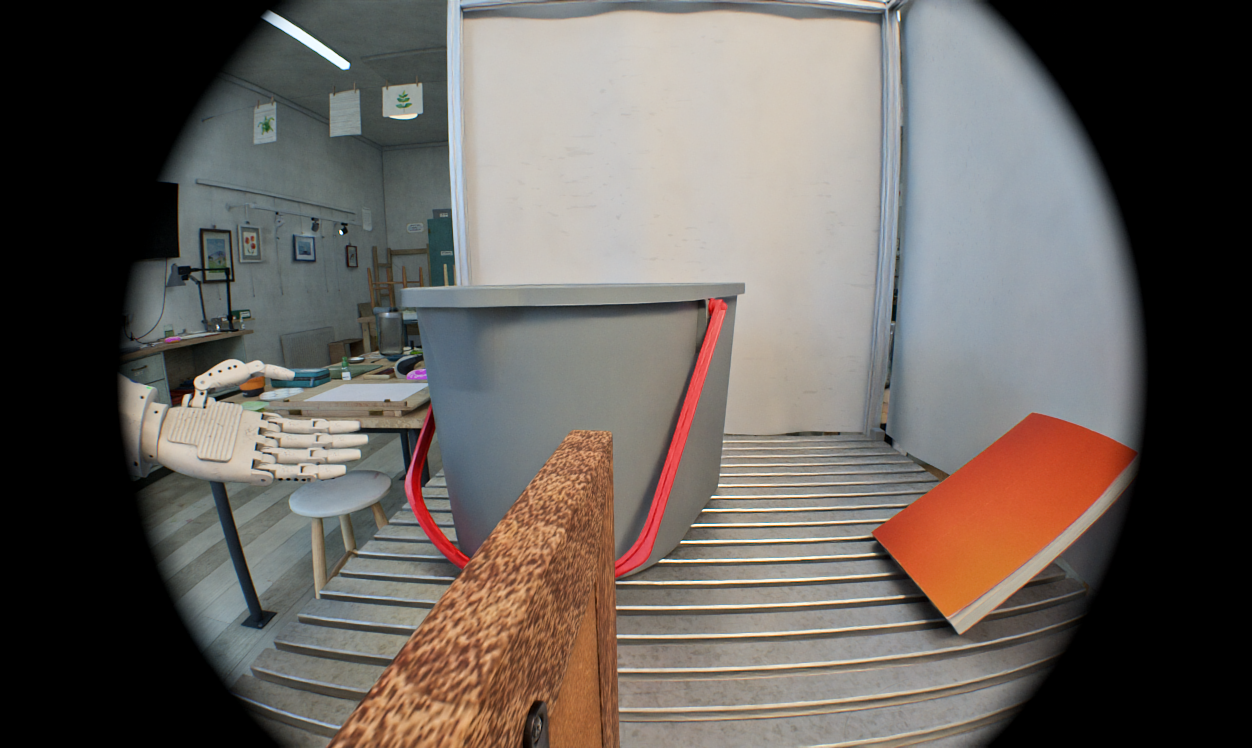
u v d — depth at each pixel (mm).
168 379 2762
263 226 3752
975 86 493
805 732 245
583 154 702
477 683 52
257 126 2883
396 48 3224
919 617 333
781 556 429
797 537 461
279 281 4005
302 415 1113
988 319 516
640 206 703
